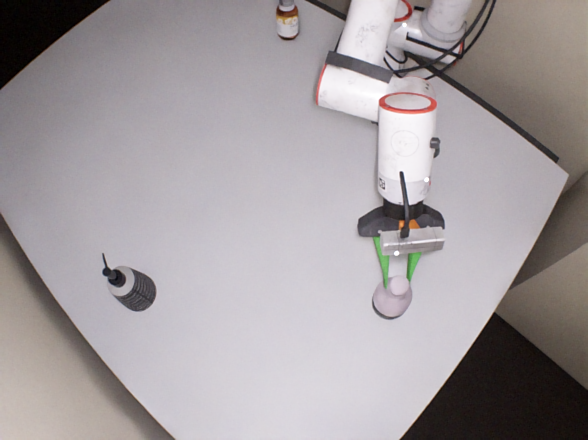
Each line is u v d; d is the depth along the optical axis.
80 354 0.879
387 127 0.537
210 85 1.149
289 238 0.966
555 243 1.246
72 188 1.024
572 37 1.045
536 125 1.431
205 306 0.904
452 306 0.898
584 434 1.404
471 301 0.902
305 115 1.102
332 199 1.004
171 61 1.193
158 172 1.038
